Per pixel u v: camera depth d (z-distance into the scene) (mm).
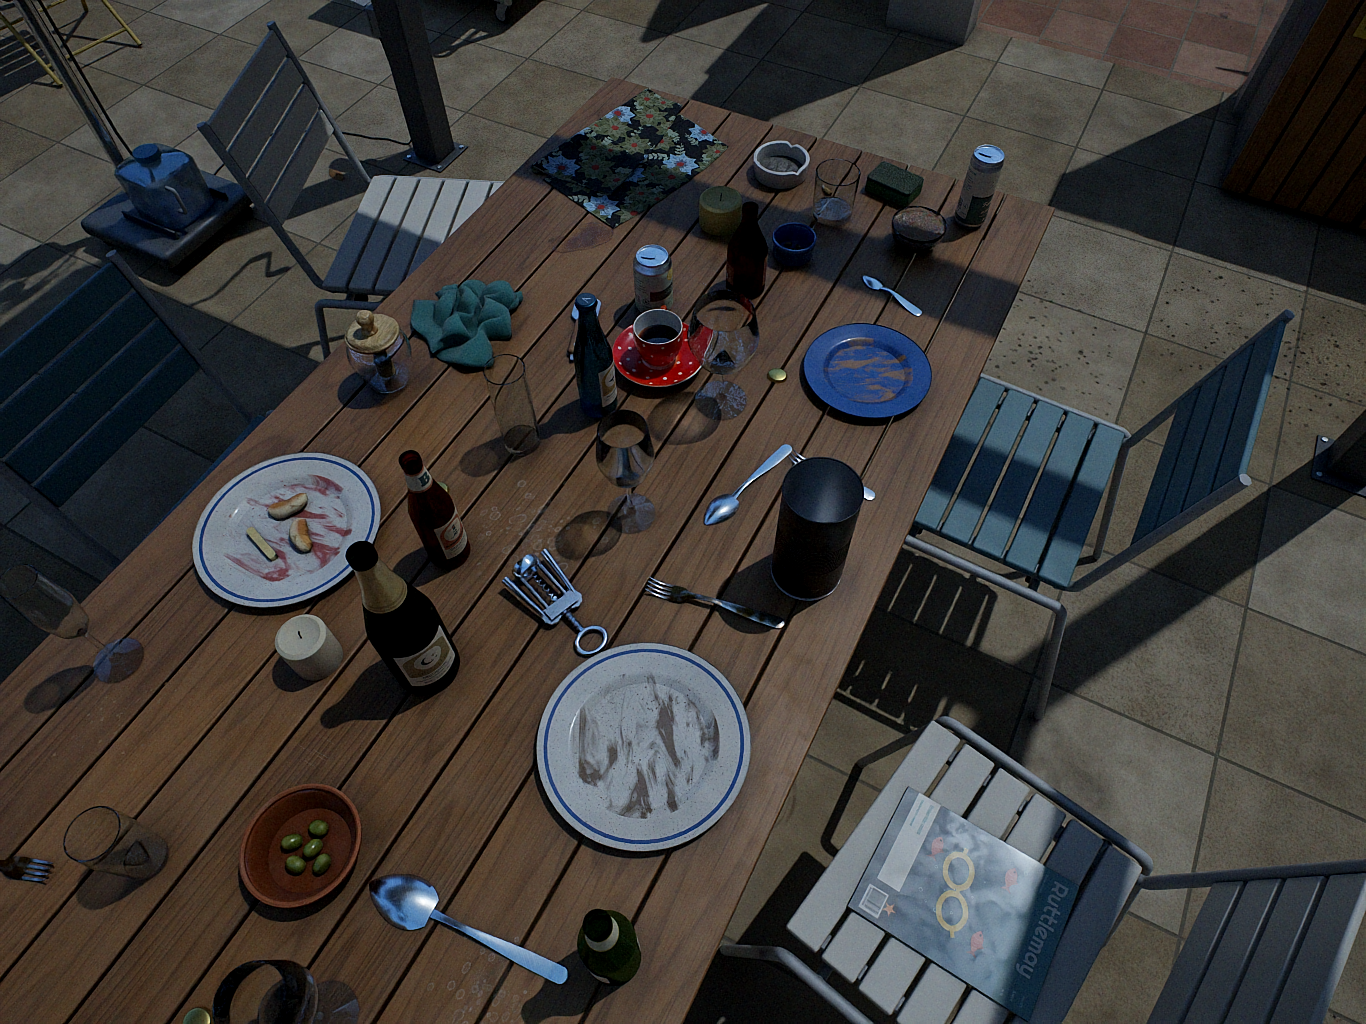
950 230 1673
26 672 1186
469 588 1255
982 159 1561
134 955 996
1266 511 2218
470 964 990
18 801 1091
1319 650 2008
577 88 3261
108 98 3251
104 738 1136
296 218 2862
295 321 2604
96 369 1531
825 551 1128
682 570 1269
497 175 2978
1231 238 2788
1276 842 1777
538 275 1610
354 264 2076
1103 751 1883
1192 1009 1038
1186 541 2171
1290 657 1999
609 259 1632
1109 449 1762
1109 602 2079
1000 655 2007
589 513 1324
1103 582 2109
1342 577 2113
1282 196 2807
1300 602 2076
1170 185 2935
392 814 1082
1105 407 2407
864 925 1286
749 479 1345
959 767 1413
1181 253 2750
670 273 1482
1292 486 2260
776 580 1245
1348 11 2374
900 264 1621
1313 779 1847
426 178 2283
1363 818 1801
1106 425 1825
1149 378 2464
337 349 1511
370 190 2225
